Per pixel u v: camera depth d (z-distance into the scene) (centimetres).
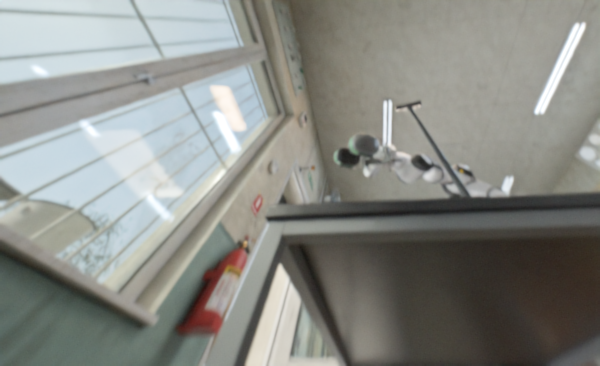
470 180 112.7
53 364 44.0
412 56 247.7
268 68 179.5
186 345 75.0
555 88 266.0
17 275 40.2
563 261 47.4
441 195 379.4
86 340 49.2
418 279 53.5
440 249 45.5
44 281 43.5
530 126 297.1
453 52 244.4
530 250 45.1
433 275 52.2
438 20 226.7
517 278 52.3
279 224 39.2
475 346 85.3
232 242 103.4
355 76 262.1
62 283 46.4
